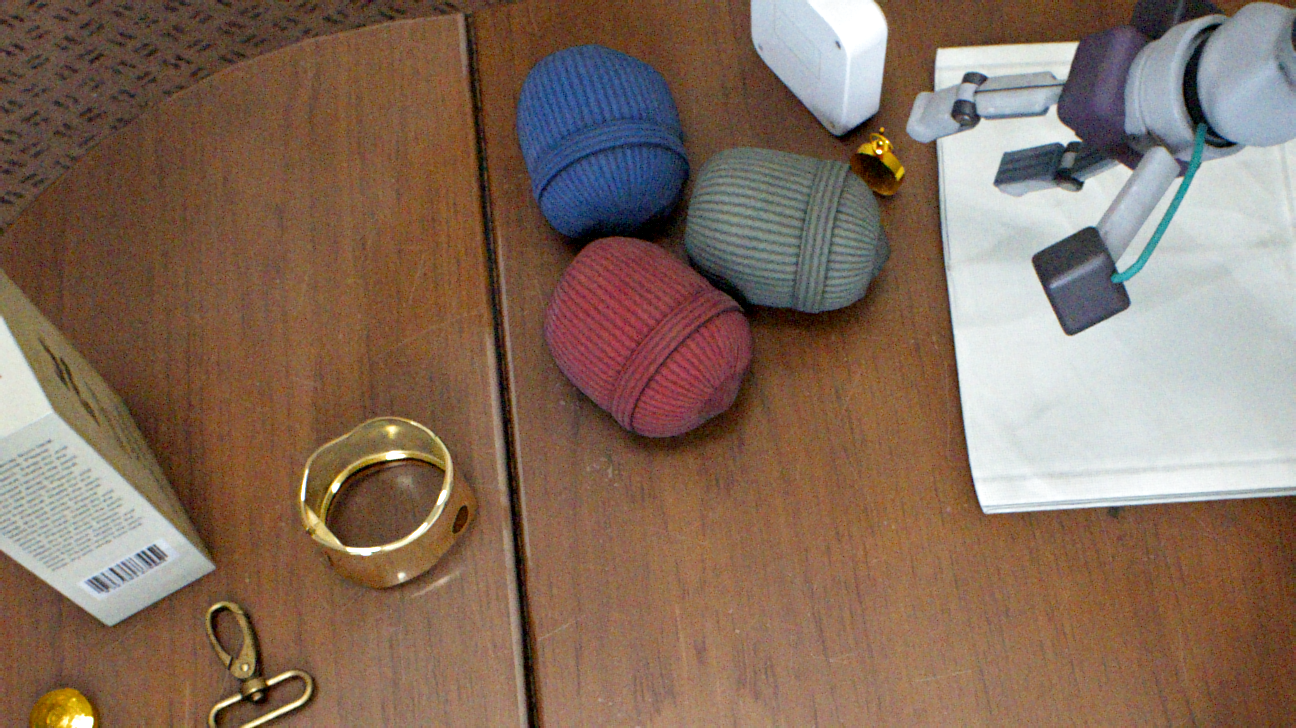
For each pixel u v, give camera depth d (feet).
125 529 1.852
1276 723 2.032
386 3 5.248
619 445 2.128
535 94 2.108
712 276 2.093
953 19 2.359
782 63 2.273
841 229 2.048
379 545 2.074
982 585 2.080
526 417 2.137
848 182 2.079
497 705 2.011
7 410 1.588
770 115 2.297
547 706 2.013
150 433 2.116
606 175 2.065
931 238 2.241
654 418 2.016
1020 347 2.163
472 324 2.179
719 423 2.142
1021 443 2.119
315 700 2.007
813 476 2.121
